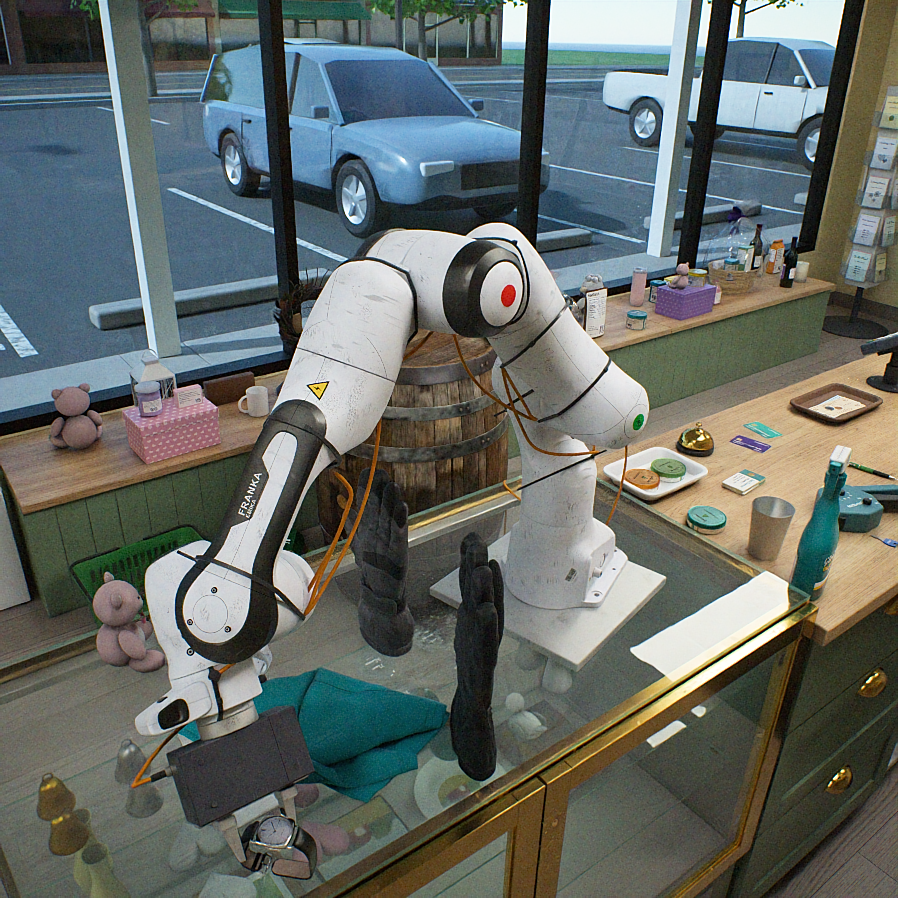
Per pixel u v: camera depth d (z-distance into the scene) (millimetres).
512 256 866
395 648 1171
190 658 846
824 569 1358
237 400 3261
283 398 810
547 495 1191
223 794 830
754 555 1506
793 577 1389
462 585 980
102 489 2661
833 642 1422
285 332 3161
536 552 1240
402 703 1061
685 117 6845
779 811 1611
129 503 2759
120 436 2969
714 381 4603
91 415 2853
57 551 2668
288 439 779
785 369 4902
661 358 4226
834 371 2357
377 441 927
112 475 2709
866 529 1582
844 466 1277
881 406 2137
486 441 2524
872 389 2240
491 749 983
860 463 1847
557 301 1013
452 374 2385
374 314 818
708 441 1859
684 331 4258
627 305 4487
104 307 5413
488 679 905
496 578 1010
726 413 2082
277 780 861
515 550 1290
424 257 868
